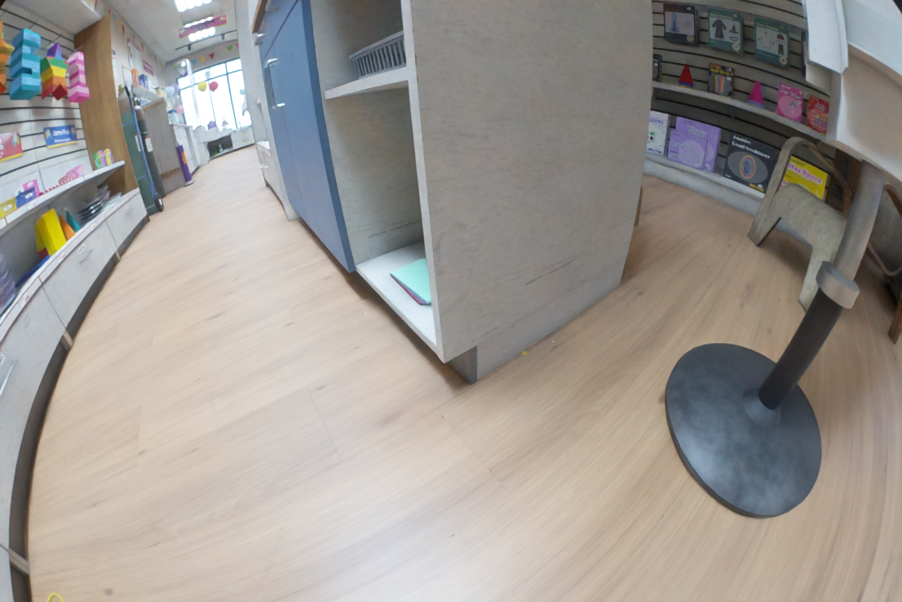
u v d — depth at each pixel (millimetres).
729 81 1147
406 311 589
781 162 784
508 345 597
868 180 135
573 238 557
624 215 641
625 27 376
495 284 489
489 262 458
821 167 957
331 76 497
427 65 269
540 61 334
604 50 379
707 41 1214
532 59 327
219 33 4182
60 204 932
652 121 1671
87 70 959
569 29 327
